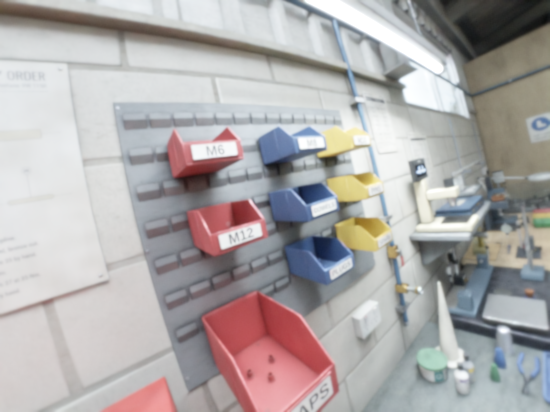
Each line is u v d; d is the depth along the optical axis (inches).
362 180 27.84
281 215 21.13
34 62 12.78
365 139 24.57
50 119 13.08
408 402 23.90
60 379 11.72
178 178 17.79
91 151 14.53
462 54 109.61
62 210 12.99
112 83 15.77
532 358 24.00
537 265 40.23
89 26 15.10
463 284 42.09
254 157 22.35
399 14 61.55
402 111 46.32
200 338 16.93
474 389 22.90
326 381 12.22
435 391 24.21
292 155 19.31
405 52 29.45
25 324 11.22
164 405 10.58
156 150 16.73
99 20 15.00
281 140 19.47
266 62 25.34
